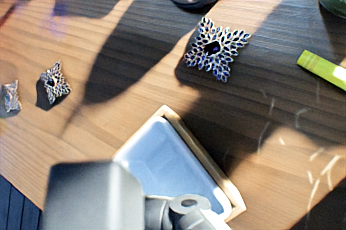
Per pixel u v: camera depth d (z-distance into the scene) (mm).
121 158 311
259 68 269
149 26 343
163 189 307
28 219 1951
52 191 58
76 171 59
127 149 303
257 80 271
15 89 510
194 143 272
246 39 272
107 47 383
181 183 295
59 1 441
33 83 484
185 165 290
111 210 54
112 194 55
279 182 259
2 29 544
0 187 2174
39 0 472
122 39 368
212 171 261
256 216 272
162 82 334
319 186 239
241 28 279
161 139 305
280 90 258
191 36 311
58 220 55
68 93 431
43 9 465
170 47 327
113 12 376
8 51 531
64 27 434
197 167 257
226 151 290
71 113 427
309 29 243
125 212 56
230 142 287
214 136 297
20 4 506
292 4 251
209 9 298
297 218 250
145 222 157
